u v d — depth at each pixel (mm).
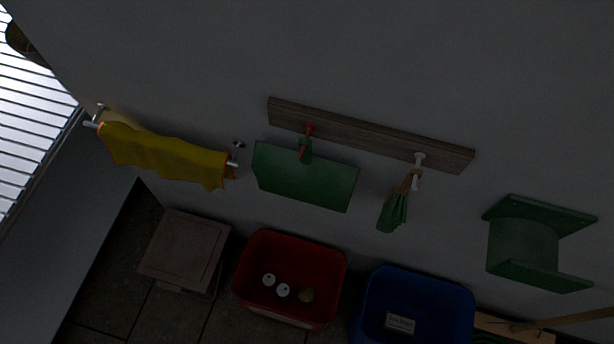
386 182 947
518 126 647
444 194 916
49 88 1285
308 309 1814
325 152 905
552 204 822
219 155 952
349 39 588
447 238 1137
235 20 621
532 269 763
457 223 1031
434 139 740
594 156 657
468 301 1442
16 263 1648
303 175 873
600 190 733
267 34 628
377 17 539
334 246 1521
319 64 654
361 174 948
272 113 792
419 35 545
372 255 1483
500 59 542
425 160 781
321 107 757
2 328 1540
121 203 1775
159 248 1545
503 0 467
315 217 1300
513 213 877
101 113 1014
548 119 614
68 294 1601
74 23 750
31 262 1652
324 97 728
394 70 617
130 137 968
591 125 599
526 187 794
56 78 1300
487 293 1484
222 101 841
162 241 1557
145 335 1759
